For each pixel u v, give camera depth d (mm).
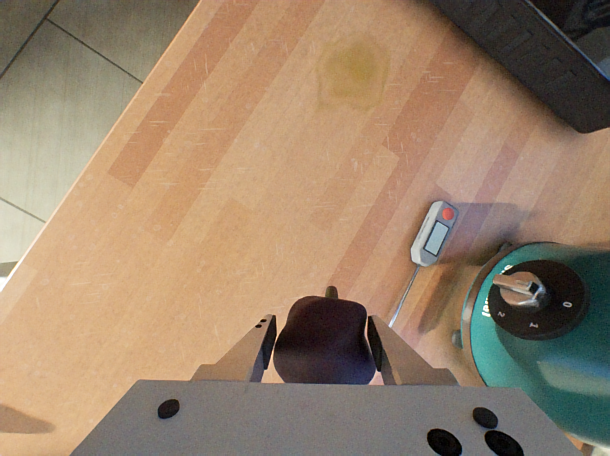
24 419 224
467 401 85
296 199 263
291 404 86
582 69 256
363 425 78
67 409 230
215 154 248
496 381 256
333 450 71
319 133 266
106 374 235
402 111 282
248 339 138
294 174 262
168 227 242
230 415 82
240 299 255
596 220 333
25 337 223
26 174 953
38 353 225
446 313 296
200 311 249
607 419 186
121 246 235
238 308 255
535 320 215
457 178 296
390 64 279
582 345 193
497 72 303
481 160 301
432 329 293
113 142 233
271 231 259
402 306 286
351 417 80
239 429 77
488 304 254
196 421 80
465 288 300
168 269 243
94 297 232
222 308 252
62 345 228
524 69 283
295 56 260
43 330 226
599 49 246
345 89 270
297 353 140
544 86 287
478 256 303
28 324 224
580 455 68
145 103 237
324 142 267
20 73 944
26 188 954
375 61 276
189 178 245
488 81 301
